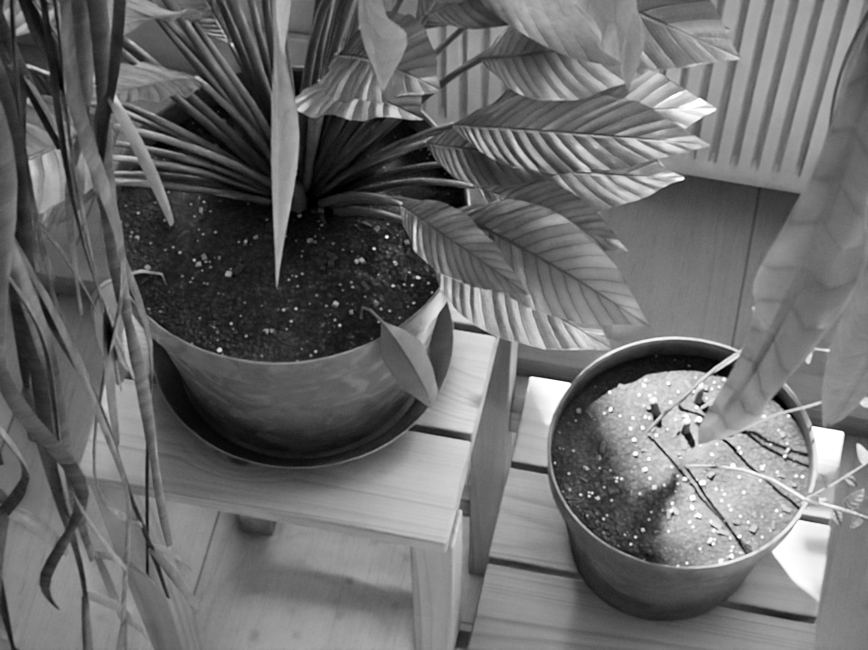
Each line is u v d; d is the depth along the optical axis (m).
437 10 1.139
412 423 1.458
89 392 0.834
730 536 1.516
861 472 2.155
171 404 1.468
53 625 2.074
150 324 1.303
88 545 0.992
